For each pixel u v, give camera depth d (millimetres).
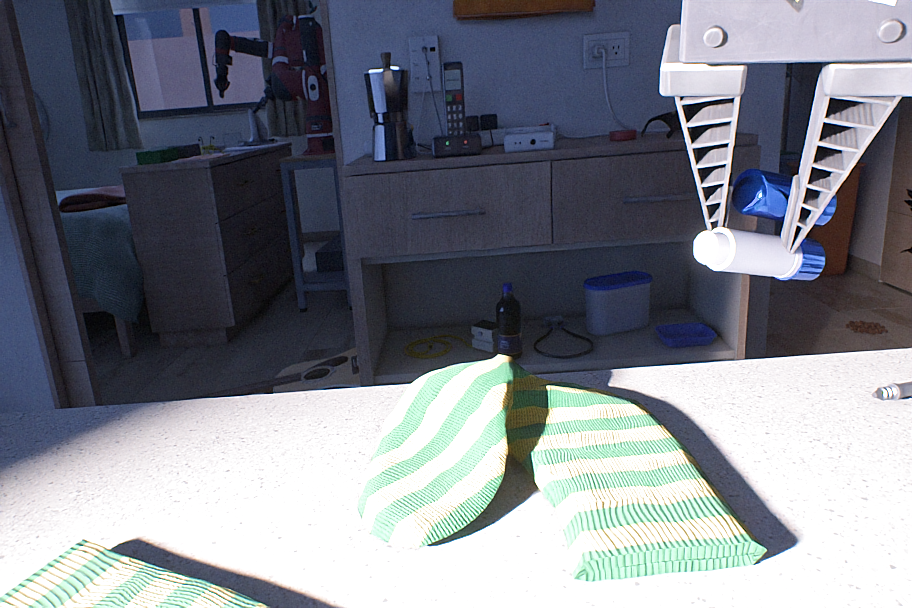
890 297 2818
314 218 5006
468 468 250
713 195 265
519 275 1704
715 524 211
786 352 2337
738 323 1406
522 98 1594
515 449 270
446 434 272
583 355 1470
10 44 1596
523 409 289
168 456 300
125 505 263
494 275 1704
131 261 2722
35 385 1794
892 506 226
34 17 4614
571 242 1336
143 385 2497
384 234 1330
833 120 219
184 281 2787
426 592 203
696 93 225
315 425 319
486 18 1520
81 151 4865
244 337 2958
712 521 212
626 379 342
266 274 3196
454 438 269
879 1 178
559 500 236
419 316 1733
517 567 211
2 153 1636
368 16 1543
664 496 227
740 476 250
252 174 3197
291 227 3147
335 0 1533
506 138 1322
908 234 2813
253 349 2795
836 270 3186
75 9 4439
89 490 276
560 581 204
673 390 326
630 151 1305
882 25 181
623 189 1307
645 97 1594
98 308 2773
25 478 290
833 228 3123
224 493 266
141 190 2683
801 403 303
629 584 200
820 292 2954
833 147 227
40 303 1749
